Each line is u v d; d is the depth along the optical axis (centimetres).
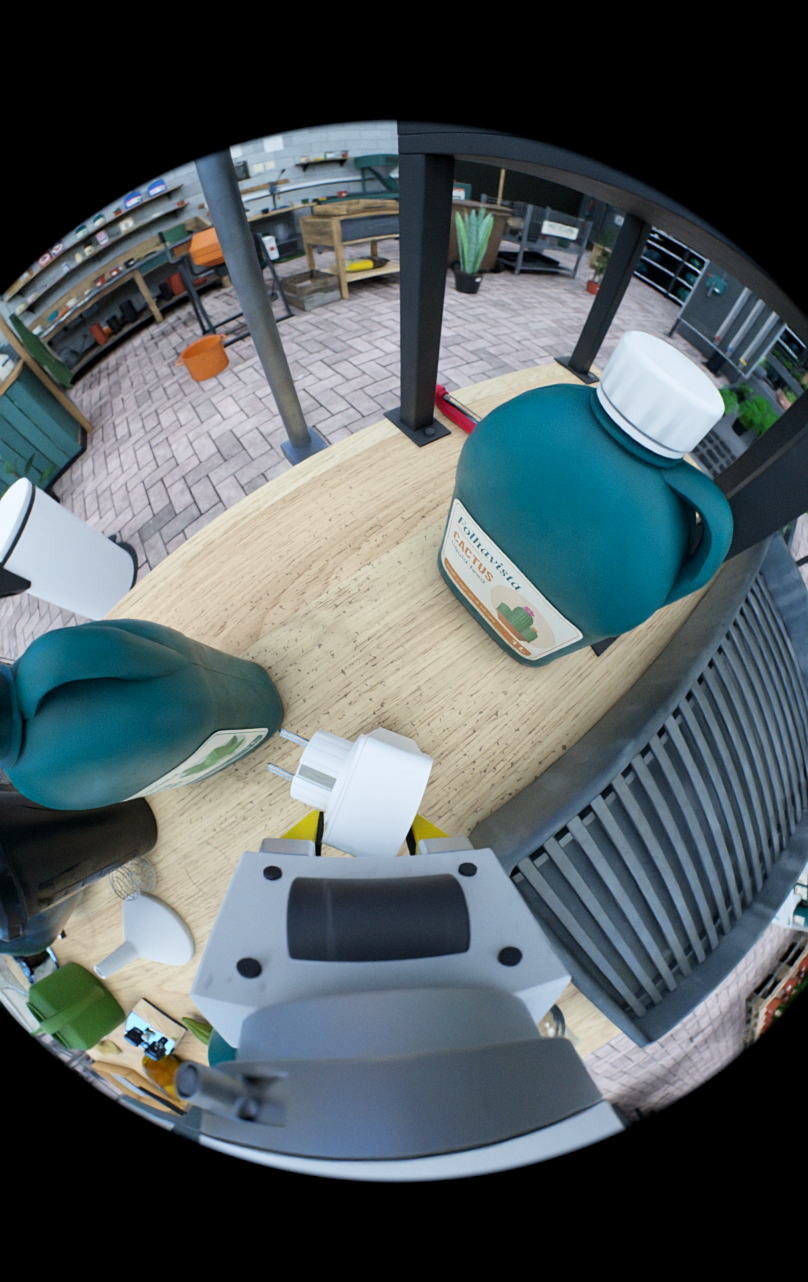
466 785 25.0
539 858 21.8
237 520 29.4
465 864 9.8
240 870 8.8
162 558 123.0
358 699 26.3
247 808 24.7
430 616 27.4
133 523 127.3
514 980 5.1
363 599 27.7
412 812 13.2
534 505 12.6
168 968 20.7
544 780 22.9
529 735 25.6
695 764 22.1
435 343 20.6
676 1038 60.5
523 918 7.2
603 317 23.0
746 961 70.5
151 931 19.1
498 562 17.9
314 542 28.7
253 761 25.4
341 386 139.3
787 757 21.4
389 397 136.9
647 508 9.1
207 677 15.5
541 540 13.6
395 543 28.6
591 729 24.7
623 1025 12.6
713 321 111.5
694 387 5.2
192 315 175.4
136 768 11.5
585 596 13.6
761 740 22.1
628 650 26.7
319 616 27.5
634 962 18.3
